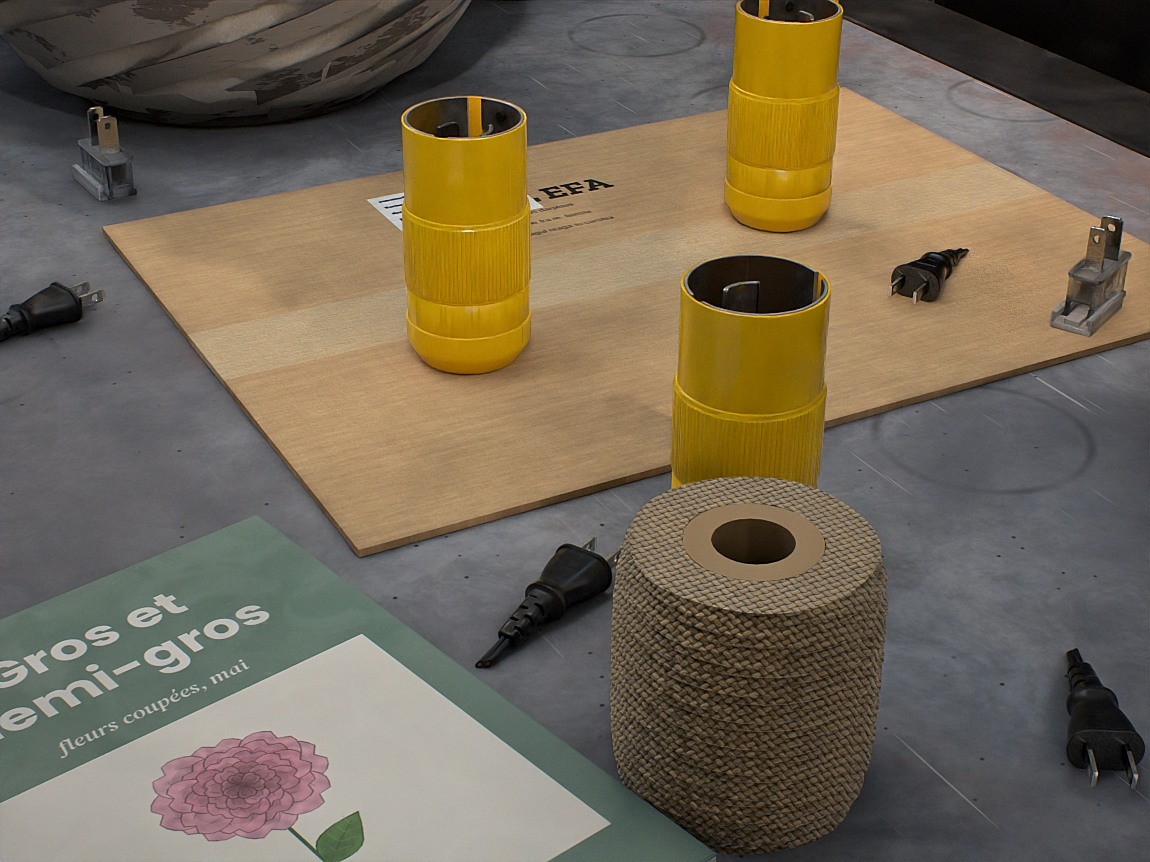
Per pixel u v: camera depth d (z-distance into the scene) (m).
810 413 0.639
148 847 0.532
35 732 0.576
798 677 0.515
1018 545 0.692
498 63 1.155
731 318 0.616
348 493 0.714
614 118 1.073
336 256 0.900
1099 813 0.565
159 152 1.024
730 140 0.917
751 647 0.510
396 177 0.986
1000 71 1.148
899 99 1.104
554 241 0.916
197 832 0.537
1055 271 0.890
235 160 1.014
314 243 0.913
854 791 0.558
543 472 0.728
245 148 1.030
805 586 0.517
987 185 0.981
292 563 0.657
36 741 0.572
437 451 0.741
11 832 0.537
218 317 0.842
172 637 0.618
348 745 0.571
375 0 0.995
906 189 0.976
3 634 0.619
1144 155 1.035
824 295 0.628
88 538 0.692
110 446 0.750
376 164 1.011
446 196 0.753
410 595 0.662
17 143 1.034
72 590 0.642
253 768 0.562
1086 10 1.206
